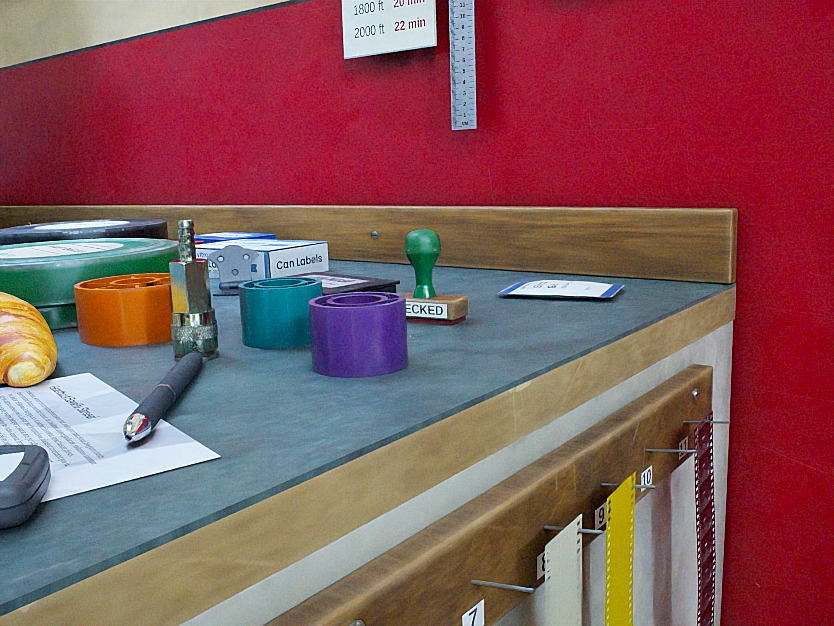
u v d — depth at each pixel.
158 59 1.067
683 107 0.658
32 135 1.300
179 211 1.061
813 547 0.649
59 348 0.492
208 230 1.030
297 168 0.940
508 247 0.761
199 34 1.009
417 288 0.534
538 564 0.384
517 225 0.751
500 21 0.748
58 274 0.548
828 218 0.604
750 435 0.667
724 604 0.704
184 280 0.436
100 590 0.218
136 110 1.115
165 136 1.083
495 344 0.462
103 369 0.435
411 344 0.470
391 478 0.316
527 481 0.379
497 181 0.778
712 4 0.630
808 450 0.640
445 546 0.321
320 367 0.408
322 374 0.408
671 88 0.661
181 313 0.442
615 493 0.406
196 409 0.356
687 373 0.555
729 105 0.635
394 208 0.838
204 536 0.245
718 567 0.681
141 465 0.288
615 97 0.692
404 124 0.835
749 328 0.654
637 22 0.669
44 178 1.298
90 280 0.534
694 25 0.641
